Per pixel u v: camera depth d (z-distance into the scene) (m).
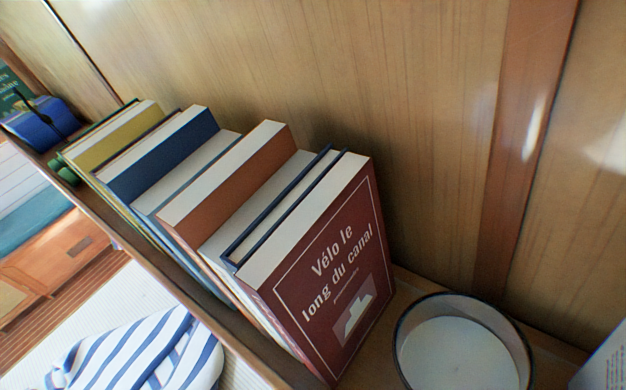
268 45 0.248
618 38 0.125
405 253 0.334
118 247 2.268
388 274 0.303
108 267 2.469
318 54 0.223
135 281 1.444
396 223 0.306
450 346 0.240
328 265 0.215
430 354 0.240
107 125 0.380
